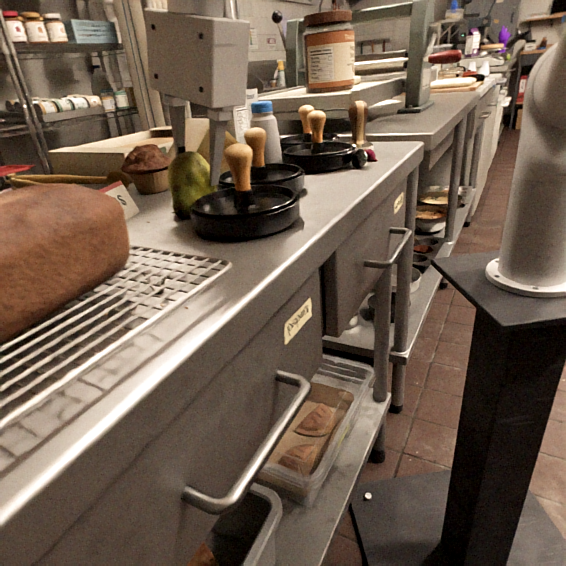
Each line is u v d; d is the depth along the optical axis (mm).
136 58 2386
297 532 839
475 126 1818
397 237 826
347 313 613
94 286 317
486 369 701
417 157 820
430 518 1071
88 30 2508
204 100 462
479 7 5396
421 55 1240
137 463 267
